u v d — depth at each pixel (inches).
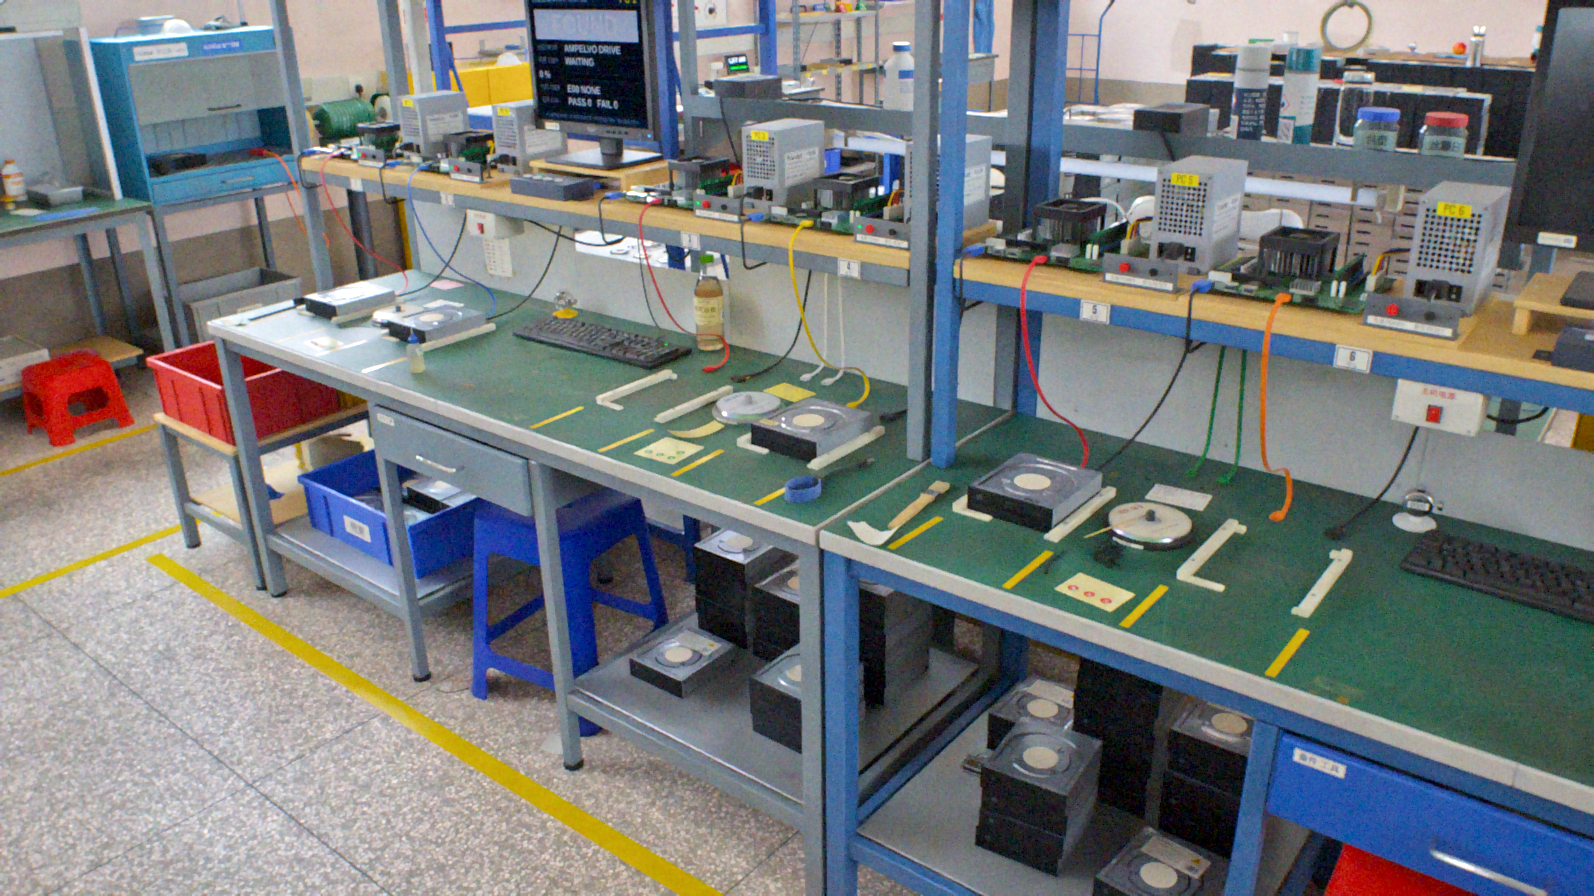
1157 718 77.50
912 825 80.82
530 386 95.97
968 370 90.10
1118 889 72.52
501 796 96.49
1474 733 51.68
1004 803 76.11
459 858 89.86
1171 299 65.72
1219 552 67.73
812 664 76.18
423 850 90.72
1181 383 79.59
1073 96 413.06
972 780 85.03
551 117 102.39
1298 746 56.08
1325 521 70.96
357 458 127.48
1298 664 57.10
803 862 88.86
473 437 93.19
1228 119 254.60
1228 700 58.39
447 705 108.36
